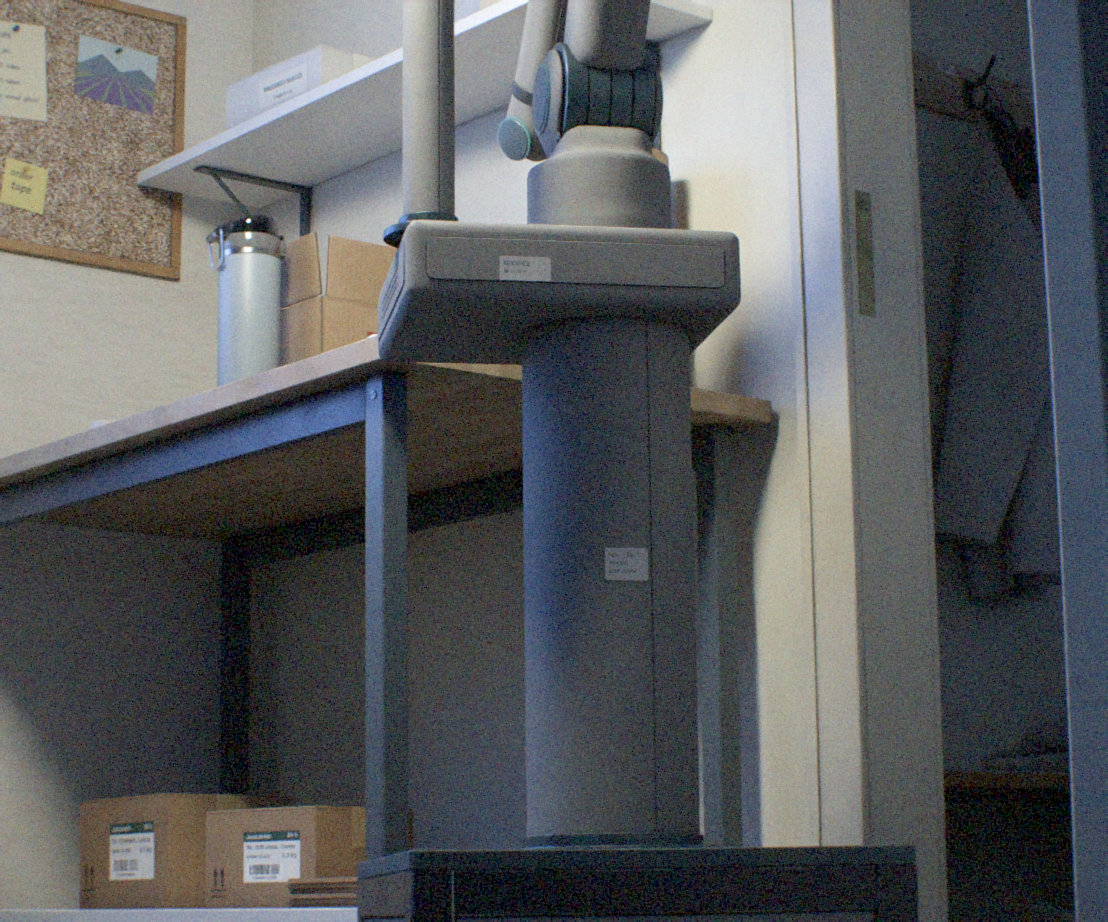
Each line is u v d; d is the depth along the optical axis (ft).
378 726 8.748
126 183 13.011
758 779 9.940
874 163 10.072
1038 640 14.202
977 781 12.014
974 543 13.628
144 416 10.114
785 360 10.107
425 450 10.530
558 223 8.125
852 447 9.706
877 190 10.056
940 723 9.781
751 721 10.012
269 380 9.394
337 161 12.620
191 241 13.254
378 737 8.740
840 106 9.995
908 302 10.066
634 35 8.212
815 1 10.140
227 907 10.273
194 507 11.898
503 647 11.331
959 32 14.653
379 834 8.669
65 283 12.708
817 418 9.855
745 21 10.538
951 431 13.650
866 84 10.123
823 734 9.620
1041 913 12.902
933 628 9.843
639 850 7.045
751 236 10.354
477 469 10.984
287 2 13.489
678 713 7.758
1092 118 5.320
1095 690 5.091
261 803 11.104
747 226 10.380
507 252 7.730
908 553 9.818
